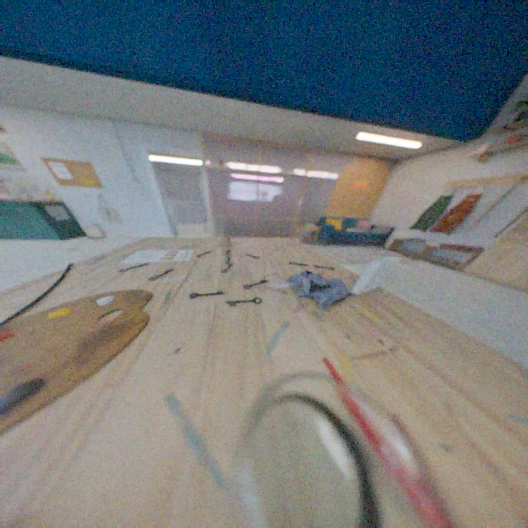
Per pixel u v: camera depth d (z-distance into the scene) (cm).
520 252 173.3
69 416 13.4
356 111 177.7
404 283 177.9
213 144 293.5
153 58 132.6
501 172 201.3
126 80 147.7
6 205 226.4
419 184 289.2
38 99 184.4
